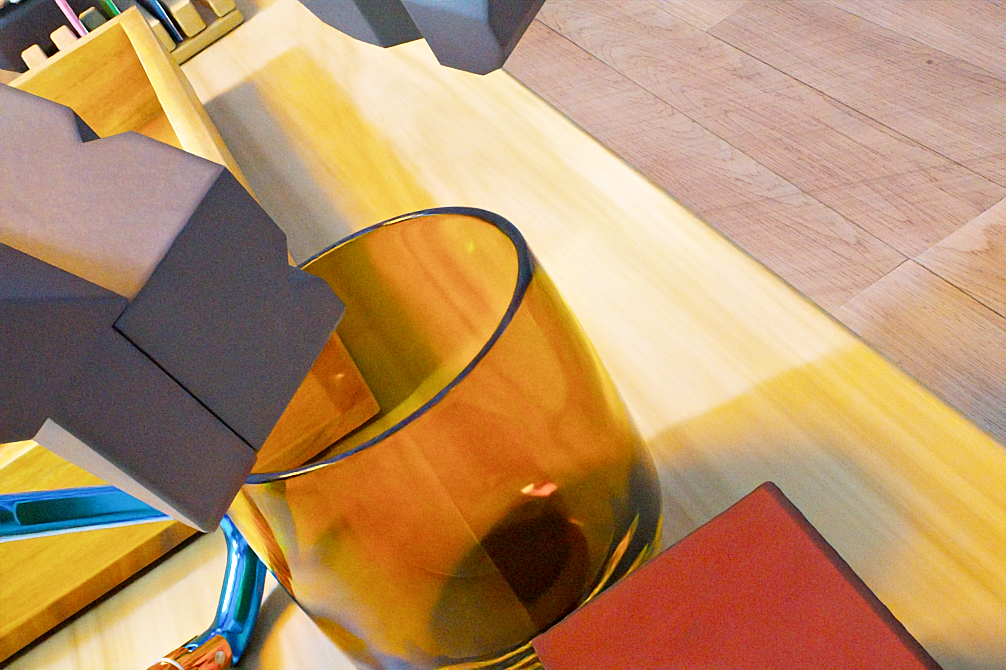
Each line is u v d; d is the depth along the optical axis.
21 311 0.065
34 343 0.066
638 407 0.377
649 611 0.250
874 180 1.724
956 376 1.427
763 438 0.347
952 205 1.625
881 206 1.681
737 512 0.258
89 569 0.412
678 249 0.421
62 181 0.076
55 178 0.077
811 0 2.112
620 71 2.218
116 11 0.720
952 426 0.323
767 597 0.240
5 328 0.065
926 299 1.529
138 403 0.073
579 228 0.454
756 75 2.026
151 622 0.403
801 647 0.230
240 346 0.078
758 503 0.257
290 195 0.567
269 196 0.575
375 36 0.097
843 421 0.340
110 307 0.070
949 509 0.307
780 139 1.880
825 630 0.230
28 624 0.412
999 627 0.280
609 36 2.323
